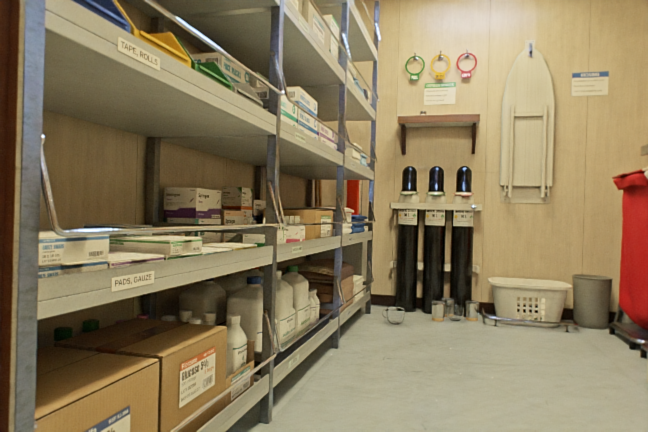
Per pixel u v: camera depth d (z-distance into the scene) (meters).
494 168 3.183
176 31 1.641
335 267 2.251
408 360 2.096
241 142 1.591
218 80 1.137
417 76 3.293
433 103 3.288
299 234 1.843
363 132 3.421
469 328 2.744
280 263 2.759
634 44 2.965
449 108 3.261
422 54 3.311
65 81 0.885
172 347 1.016
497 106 3.179
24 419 0.608
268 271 1.423
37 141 0.614
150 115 1.181
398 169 3.353
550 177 3.053
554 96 3.057
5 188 0.488
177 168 1.720
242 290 1.572
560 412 1.573
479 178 3.208
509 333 2.651
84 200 1.296
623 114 2.980
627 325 2.656
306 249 1.737
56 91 0.964
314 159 2.019
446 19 3.268
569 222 3.060
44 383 0.794
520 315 2.854
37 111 0.613
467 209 3.033
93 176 1.325
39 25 0.612
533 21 3.121
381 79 3.387
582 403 1.657
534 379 1.893
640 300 2.405
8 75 0.487
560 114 3.076
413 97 3.327
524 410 1.581
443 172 3.134
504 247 3.165
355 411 1.533
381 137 3.386
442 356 2.172
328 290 2.320
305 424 1.427
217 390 1.176
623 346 2.442
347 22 2.240
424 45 3.307
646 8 2.948
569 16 3.063
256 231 1.438
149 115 1.181
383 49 3.384
